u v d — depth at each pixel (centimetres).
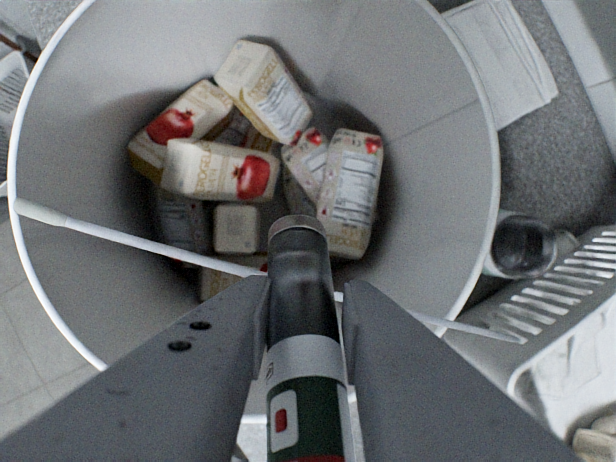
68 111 25.6
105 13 22.3
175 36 31.3
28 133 21.5
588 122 56.4
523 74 51.2
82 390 5.4
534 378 57.0
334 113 51.4
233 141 46.3
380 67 32.5
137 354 6.6
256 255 45.2
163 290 40.0
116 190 38.6
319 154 43.4
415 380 6.3
